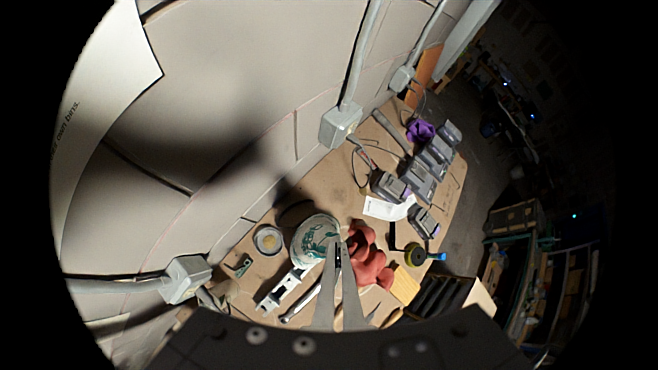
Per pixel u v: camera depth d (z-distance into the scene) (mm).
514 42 1495
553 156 2143
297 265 431
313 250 220
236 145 193
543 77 1361
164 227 147
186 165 136
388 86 587
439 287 974
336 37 173
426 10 246
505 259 1392
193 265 230
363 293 482
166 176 117
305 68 186
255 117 186
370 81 409
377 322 452
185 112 99
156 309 182
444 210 648
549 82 1254
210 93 109
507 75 2409
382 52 311
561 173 1646
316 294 457
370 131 700
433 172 673
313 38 149
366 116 702
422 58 588
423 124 722
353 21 162
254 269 447
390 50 331
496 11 1198
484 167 2169
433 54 674
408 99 845
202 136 134
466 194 1856
